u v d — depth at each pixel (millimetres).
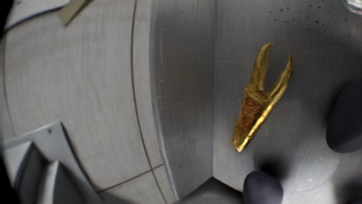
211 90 210
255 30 148
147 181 158
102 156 101
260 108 140
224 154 224
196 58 174
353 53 70
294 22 113
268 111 138
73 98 71
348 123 56
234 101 190
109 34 94
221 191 237
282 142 150
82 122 81
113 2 84
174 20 134
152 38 122
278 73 141
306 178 126
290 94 135
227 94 196
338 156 93
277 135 154
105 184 99
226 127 209
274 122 155
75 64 68
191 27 156
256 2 136
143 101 146
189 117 183
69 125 66
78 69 72
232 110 196
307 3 94
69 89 66
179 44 148
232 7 160
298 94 129
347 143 56
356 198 51
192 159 202
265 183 134
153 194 167
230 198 217
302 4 98
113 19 92
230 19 167
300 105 129
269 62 146
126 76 123
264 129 166
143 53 134
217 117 218
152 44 124
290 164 144
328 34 88
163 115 149
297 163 136
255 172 155
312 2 89
